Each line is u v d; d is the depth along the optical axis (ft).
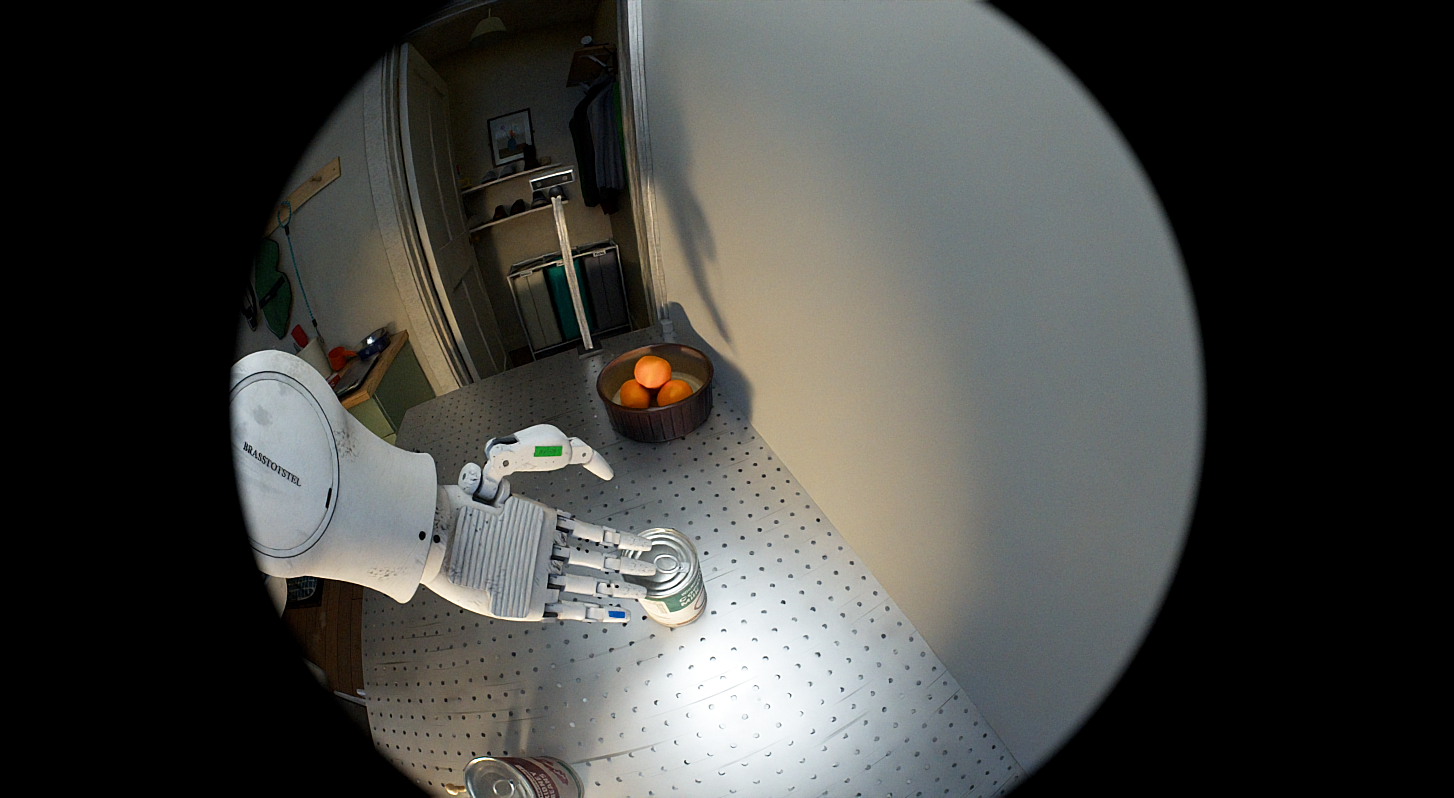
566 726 0.776
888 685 0.860
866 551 1.229
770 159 0.997
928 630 0.939
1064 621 0.424
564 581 0.662
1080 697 0.287
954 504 0.774
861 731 0.742
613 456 1.797
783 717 0.829
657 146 1.846
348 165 1.482
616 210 6.184
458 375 3.662
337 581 2.801
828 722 0.792
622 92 2.700
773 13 0.590
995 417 0.608
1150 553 0.228
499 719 0.738
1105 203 0.229
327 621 2.160
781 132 0.886
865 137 0.638
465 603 0.427
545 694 0.864
